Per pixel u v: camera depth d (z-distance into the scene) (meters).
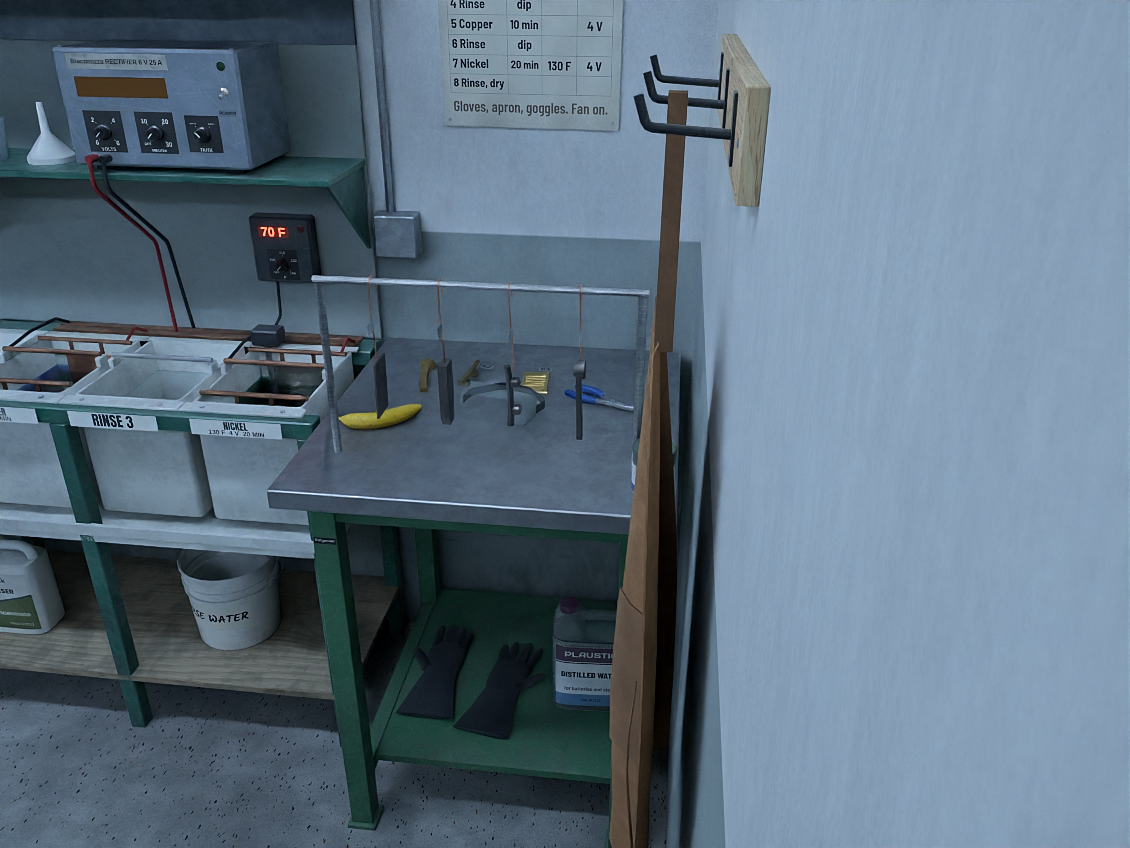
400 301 2.310
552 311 2.272
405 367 2.160
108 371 2.132
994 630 0.176
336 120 2.105
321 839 2.084
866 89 0.329
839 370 0.349
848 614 0.307
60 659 2.350
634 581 1.100
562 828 2.113
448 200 2.180
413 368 2.155
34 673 2.560
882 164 0.296
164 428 1.958
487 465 1.745
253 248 2.222
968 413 0.199
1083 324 0.146
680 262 2.177
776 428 0.529
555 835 2.096
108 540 2.115
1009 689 0.167
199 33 2.056
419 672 2.328
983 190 0.198
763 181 0.697
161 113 1.916
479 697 2.234
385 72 2.067
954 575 0.202
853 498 0.310
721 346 1.104
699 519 1.401
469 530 1.718
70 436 2.006
